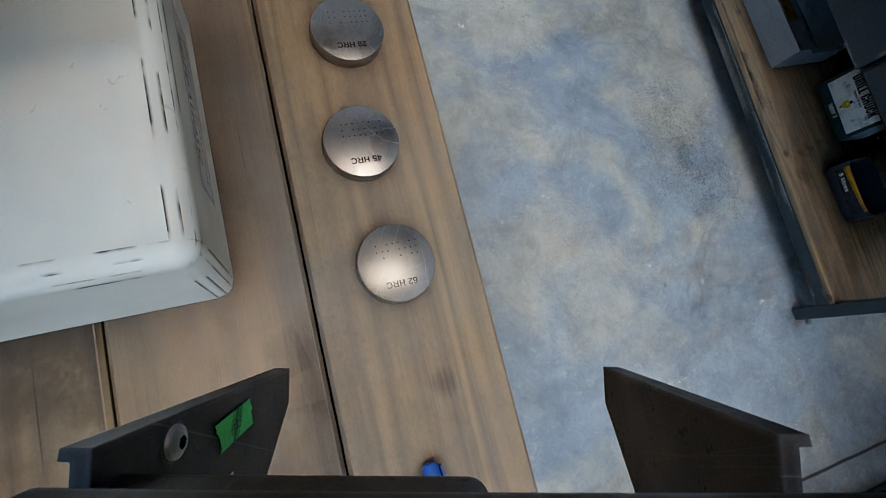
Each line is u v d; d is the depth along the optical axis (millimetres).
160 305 296
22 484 283
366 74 398
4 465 283
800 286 1610
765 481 68
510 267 1360
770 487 67
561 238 1421
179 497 50
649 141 1584
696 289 1501
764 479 68
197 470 88
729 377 1461
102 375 306
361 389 343
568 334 1359
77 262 201
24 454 286
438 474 331
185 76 275
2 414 288
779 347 1533
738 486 74
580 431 1305
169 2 272
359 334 351
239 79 370
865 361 1610
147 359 313
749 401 1460
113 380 307
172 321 322
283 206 357
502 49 1518
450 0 1510
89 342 307
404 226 365
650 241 1498
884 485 1488
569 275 1401
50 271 199
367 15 397
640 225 1502
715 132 1665
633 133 1575
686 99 1666
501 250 1364
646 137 1585
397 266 356
